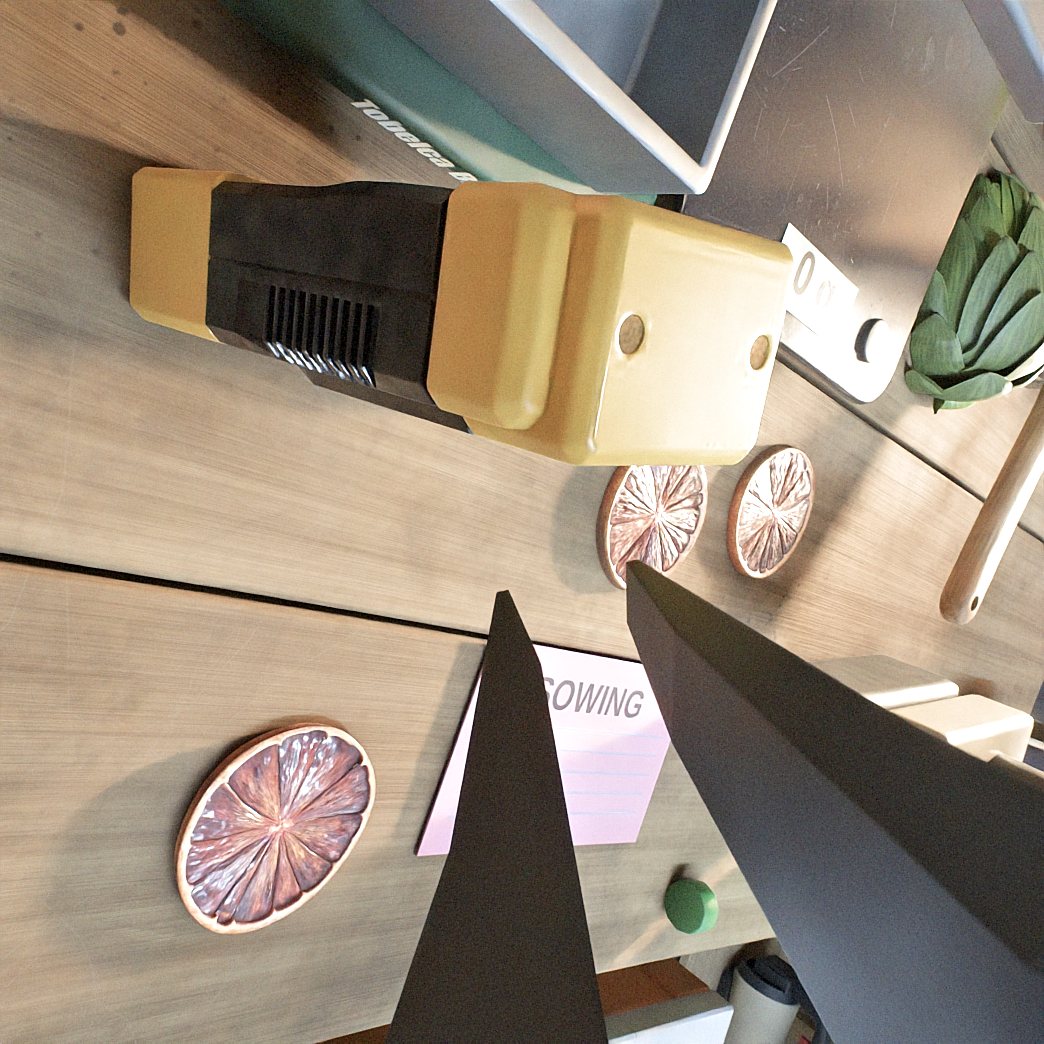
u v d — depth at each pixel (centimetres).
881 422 45.7
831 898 8.3
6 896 22.2
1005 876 6.7
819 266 34.9
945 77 37.0
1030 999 6.2
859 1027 8.6
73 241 19.4
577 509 32.2
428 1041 6.1
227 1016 27.6
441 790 30.9
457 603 29.4
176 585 23.3
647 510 34.3
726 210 30.4
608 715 36.4
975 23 16.3
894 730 8.0
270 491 23.8
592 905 39.5
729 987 207.9
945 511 53.6
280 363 23.1
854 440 44.3
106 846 23.5
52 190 18.9
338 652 26.7
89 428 20.5
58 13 18.4
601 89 21.2
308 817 27.1
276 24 20.0
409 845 30.9
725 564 39.7
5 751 21.2
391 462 26.2
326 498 25.0
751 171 30.7
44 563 21.2
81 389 20.2
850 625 49.5
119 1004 25.1
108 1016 25.0
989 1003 6.7
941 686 48.1
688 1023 50.3
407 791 30.2
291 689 25.9
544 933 6.6
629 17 25.9
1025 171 47.9
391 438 25.9
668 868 43.1
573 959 6.4
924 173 38.1
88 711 22.2
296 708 26.2
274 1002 28.7
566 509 31.8
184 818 24.6
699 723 9.8
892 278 38.8
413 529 27.4
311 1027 30.1
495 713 8.8
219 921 26.1
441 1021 6.2
